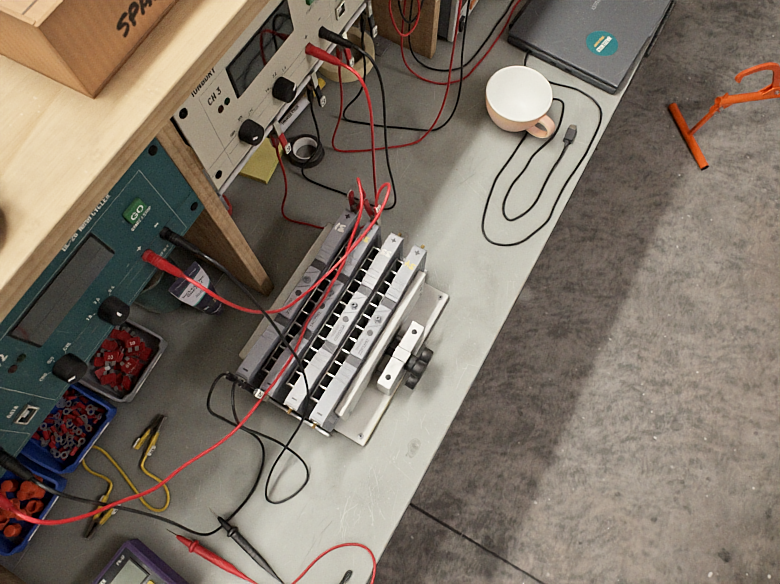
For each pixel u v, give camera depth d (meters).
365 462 0.756
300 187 0.894
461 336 0.815
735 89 2.039
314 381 0.676
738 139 1.967
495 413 1.645
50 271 0.400
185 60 0.411
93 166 0.381
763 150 1.953
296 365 0.704
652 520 1.551
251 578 0.708
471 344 0.812
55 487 0.712
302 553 0.718
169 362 0.799
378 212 0.649
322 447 0.762
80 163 0.382
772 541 1.535
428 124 0.935
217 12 0.427
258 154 0.900
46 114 0.395
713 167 1.928
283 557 0.717
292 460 0.756
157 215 0.483
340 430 0.758
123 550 0.685
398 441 0.766
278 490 0.744
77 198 0.374
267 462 0.755
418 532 1.537
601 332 1.729
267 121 0.573
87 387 0.786
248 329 0.816
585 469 1.595
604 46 0.960
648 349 1.713
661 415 1.647
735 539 1.536
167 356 0.802
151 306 0.778
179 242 0.497
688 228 1.850
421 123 0.936
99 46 0.381
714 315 1.751
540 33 0.969
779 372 1.692
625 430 1.632
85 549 0.717
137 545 0.698
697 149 1.919
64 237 0.380
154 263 0.491
